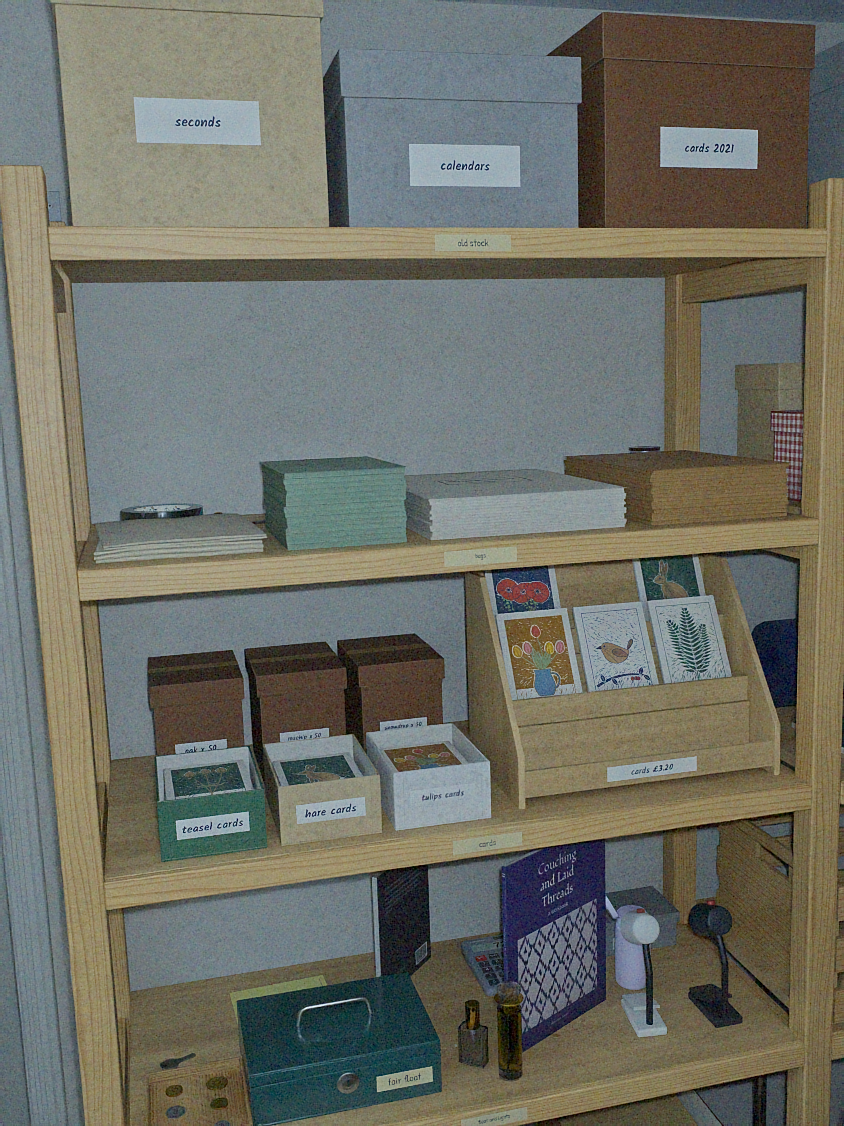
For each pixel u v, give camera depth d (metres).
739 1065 1.523
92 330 1.604
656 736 1.543
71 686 1.215
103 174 1.160
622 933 1.622
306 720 1.543
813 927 1.519
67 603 1.200
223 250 1.186
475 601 1.556
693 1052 1.536
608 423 1.831
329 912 1.837
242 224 1.205
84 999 1.272
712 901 1.615
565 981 1.597
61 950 1.731
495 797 1.476
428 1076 1.458
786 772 1.533
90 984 1.272
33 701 1.662
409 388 1.736
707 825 1.998
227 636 1.722
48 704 1.212
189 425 1.659
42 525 1.181
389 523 1.323
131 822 1.431
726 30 1.308
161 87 1.163
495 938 1.826
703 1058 1.522
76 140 1.149
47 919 1.698
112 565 1.227
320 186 1.221
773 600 1.962
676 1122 1.851
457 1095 1.460
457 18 1.668
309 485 1.291
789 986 1.692
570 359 1.797
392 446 1.743
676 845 1.904
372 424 1.730
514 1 1.670
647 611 1.619
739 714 1.572
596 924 1.635
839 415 1.408
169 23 1.155
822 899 1.516
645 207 1.318
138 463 1.649
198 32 1.164
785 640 1.780
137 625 1.685
